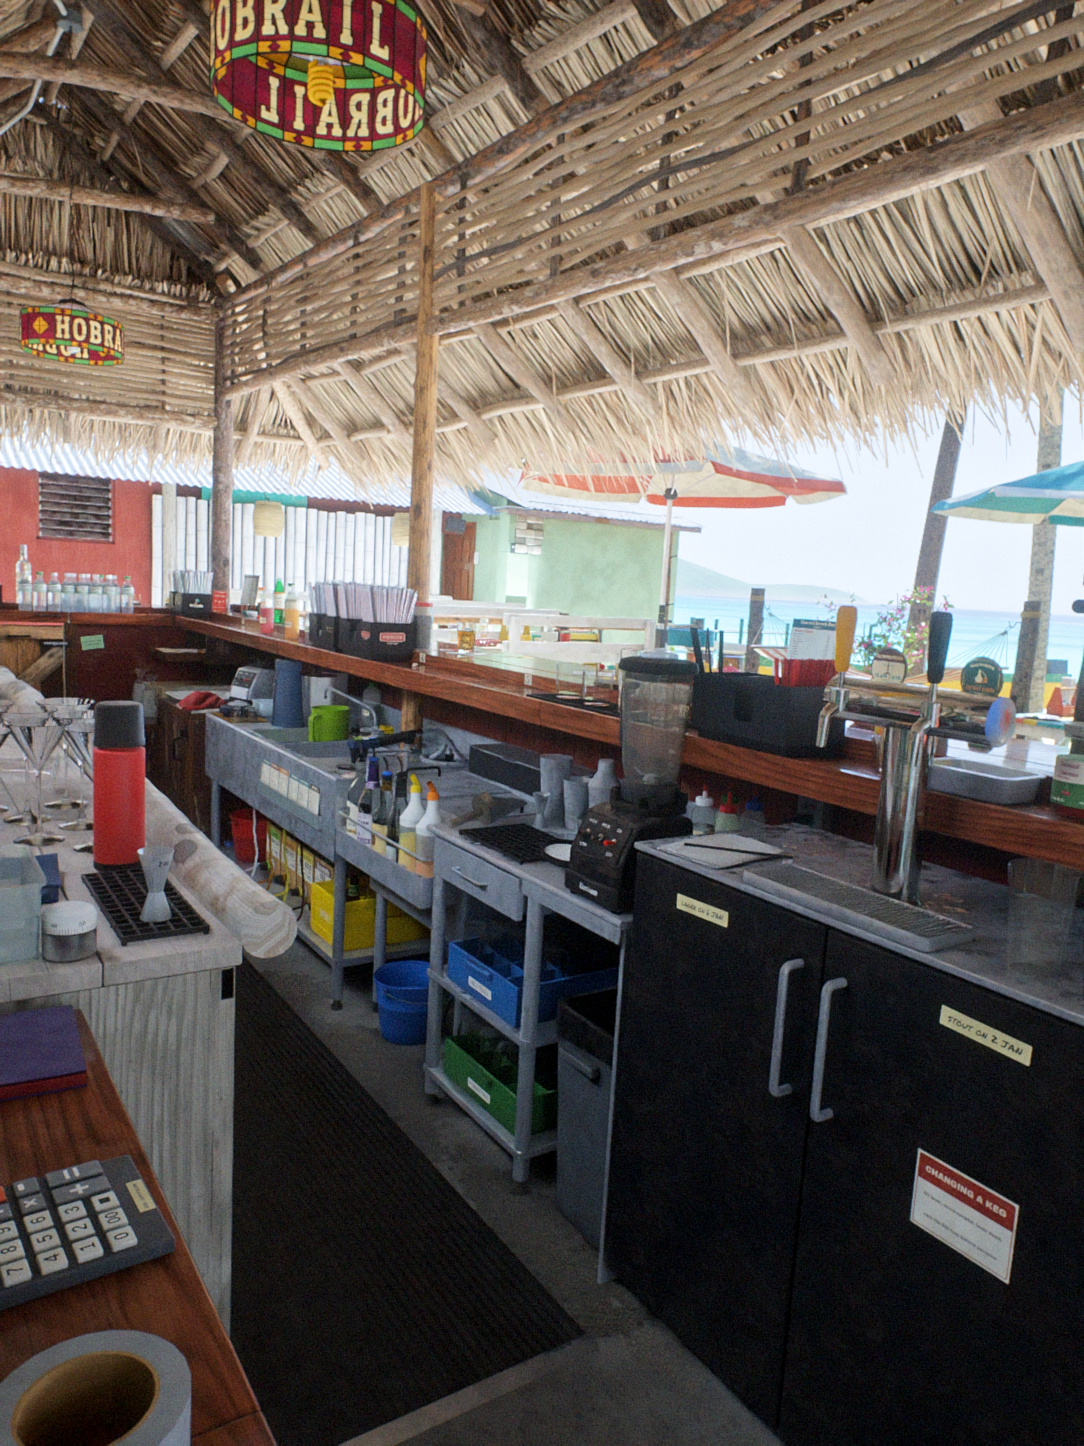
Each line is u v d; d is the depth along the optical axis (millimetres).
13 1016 1116
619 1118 1986
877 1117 1466
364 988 3493
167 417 5600
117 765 1543
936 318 2810
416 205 3702
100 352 4586
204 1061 1307
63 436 6001
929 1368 1404
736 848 1864
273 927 1332
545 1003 2407
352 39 1800
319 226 4626
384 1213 2263
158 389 6075
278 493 8901
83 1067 1013
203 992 1292
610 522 10331
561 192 2884
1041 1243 1261
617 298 3668
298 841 3910
